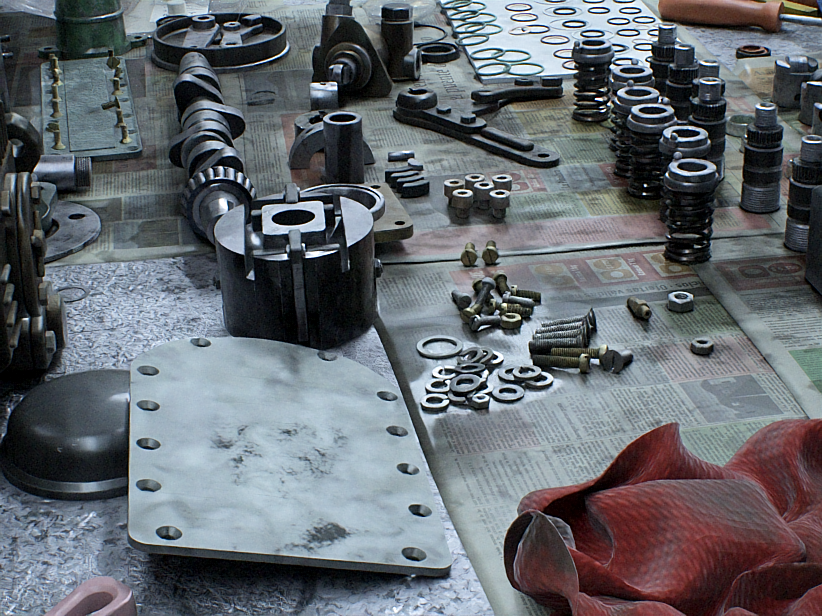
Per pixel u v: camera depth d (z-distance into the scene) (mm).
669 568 613
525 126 1162
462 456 746
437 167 1090
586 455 744
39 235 801
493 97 1191
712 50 1326
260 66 1308
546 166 1084
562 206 1020
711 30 1379
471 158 1104
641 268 932
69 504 720
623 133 1063
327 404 771
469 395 792
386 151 1122
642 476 667
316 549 653
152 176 1088
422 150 1122
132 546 636
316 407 766
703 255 936
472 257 938
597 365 824
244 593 655
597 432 763
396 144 1134
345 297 846
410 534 678
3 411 799
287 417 751
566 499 677
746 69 1254
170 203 1043
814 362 821
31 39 1401
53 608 623
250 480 693
